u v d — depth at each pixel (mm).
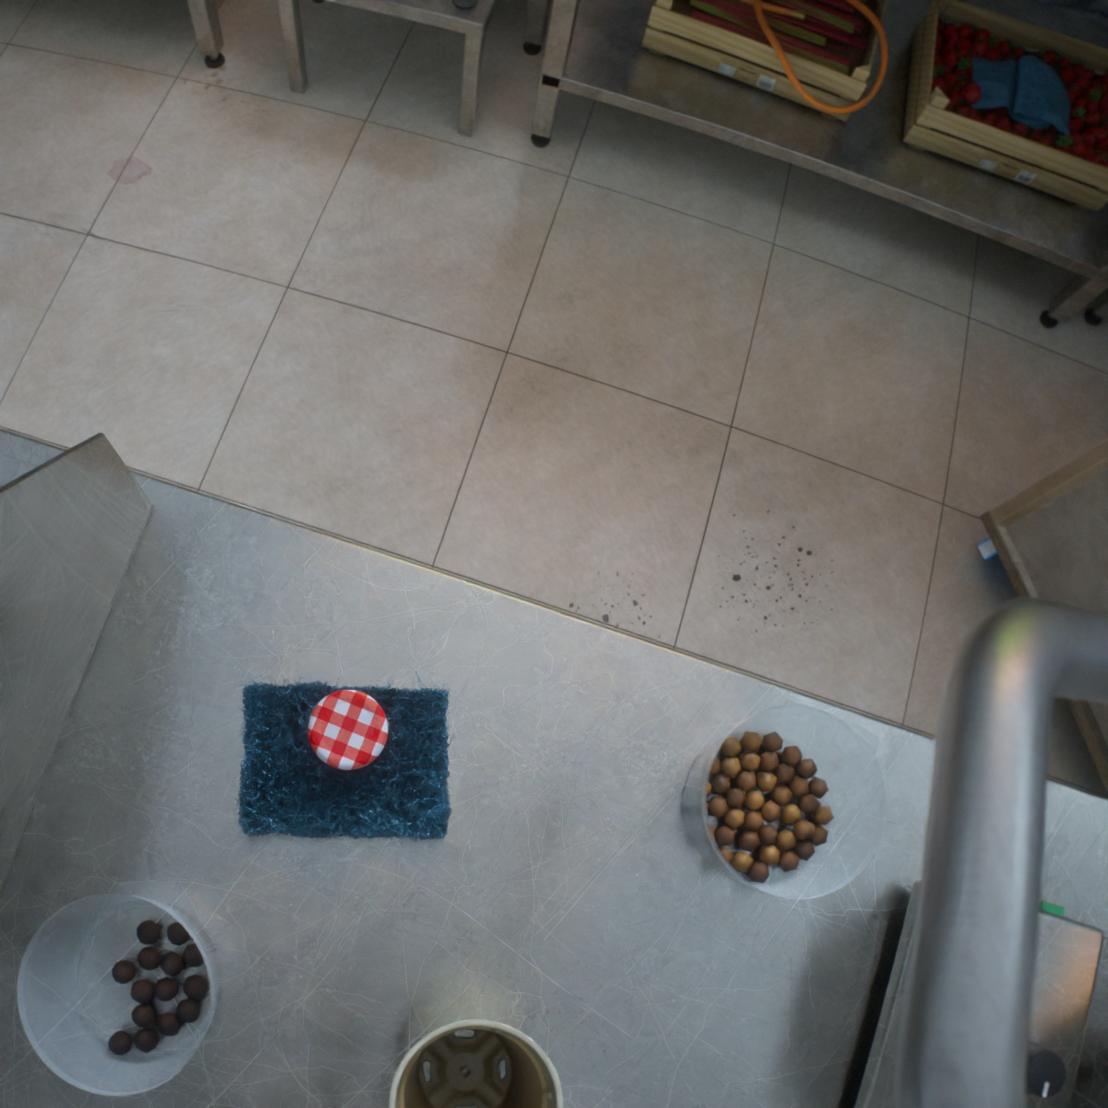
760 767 607
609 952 587
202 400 1650
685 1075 568
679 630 1564
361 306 1697
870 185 1568
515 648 632
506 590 1576
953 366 1692
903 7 1665
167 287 1704
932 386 1681
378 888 595
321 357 1672
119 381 1658
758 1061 570
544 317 1697
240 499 1607
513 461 1629
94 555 579
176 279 1708
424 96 1818
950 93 1547
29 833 599
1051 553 1372
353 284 1708
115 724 617
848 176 1569
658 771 614
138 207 1748
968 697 220
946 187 1558
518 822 606
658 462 1633
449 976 582
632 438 1643
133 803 605
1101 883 597
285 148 1783
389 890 595
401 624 635
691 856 601
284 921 589
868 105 1598
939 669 1553
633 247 1737
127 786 607
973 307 1726
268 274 1712
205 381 1659
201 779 609
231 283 1707
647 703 624
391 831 589
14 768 556
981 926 192
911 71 1604
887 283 1732
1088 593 1320
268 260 1719
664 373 1674
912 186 1556
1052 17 1673
